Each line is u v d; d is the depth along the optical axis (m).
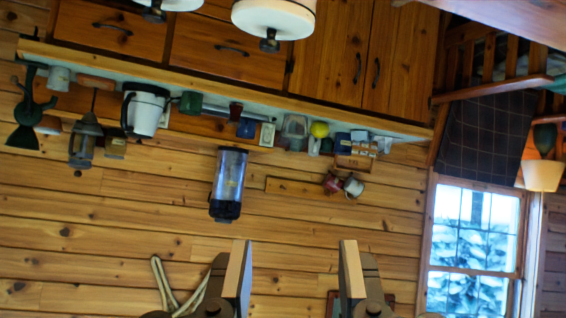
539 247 3.322
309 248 2.696
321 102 2.160
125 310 2.318
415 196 2.984
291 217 2.666
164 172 2.422
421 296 2.934
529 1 0.883
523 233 3.434
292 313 2.637
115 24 1.827
